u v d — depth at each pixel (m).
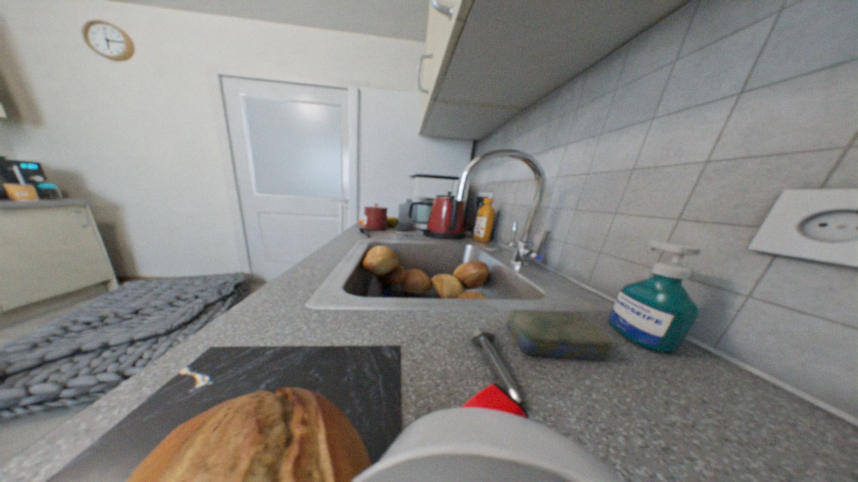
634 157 0.399
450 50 0.483
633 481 0.145
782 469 0.157
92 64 1.486
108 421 0.161
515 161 0.814
